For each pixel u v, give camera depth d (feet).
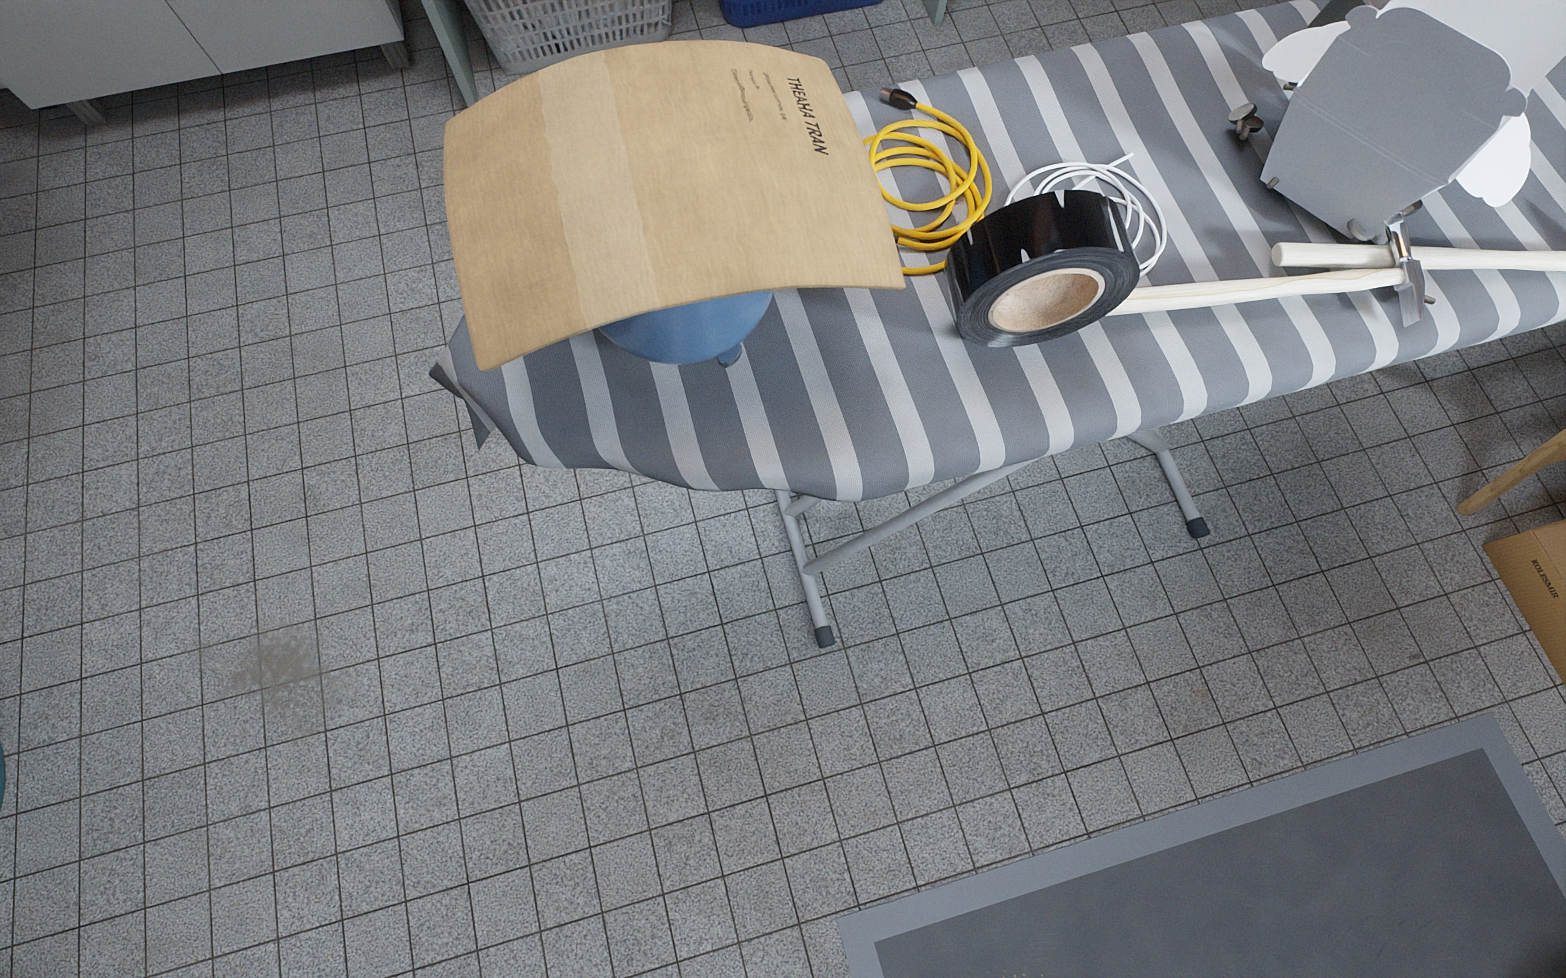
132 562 4.985
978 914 4.374
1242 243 2.349
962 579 5.019
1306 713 4.769
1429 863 4.490
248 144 6.088
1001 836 4.519
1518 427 5.424
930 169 2.424
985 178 2.397
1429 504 5.228
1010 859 4.480
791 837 4.503
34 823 4.474
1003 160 2.440
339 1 5.551
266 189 5.951
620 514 5.134
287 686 4.743
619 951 4.300
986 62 6.463
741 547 5.071
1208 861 4.479
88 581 4.942
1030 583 5.016
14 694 4.708
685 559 5.039
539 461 2.165
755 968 4.282
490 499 5.157
